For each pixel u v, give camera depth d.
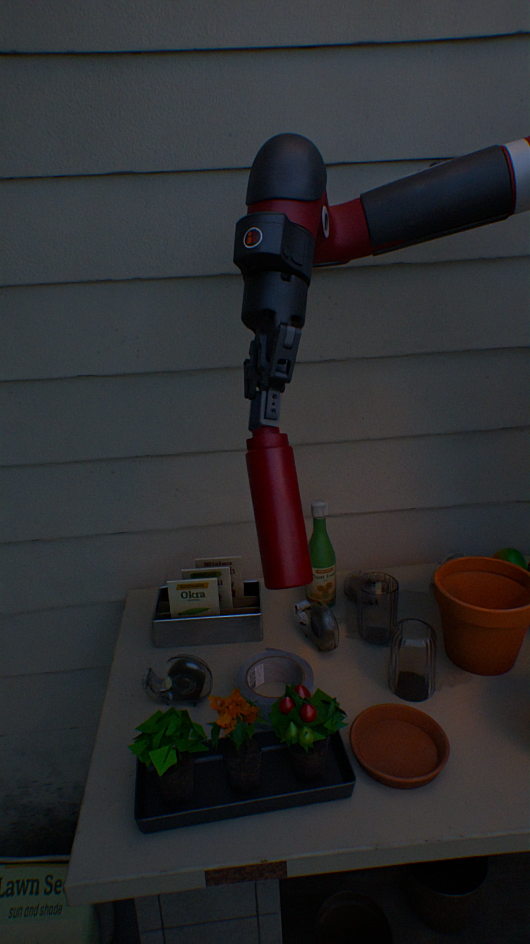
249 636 1.010
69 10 0.856
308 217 0.705
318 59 0.905
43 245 0.961
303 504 1.169
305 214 0.702
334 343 1.057
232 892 0.817
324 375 1.082
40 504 1.123
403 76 0.922
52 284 0.988
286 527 0.658
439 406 1.120
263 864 0.678
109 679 0.952
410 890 1.151
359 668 0.948
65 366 1.031
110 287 0.997
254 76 0.905
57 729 1.315
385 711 0.842
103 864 0.681
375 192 0.830
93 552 1.172
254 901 0.828
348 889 1.220
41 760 1.347
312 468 1.146
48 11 0.855
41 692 1.281
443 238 1.010
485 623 0.861
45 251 0.964
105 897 0.674
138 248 0.974
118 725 0.865
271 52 0.897
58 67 0.881
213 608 1.006
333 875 1.246
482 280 1.045
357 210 0.834
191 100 0.908
